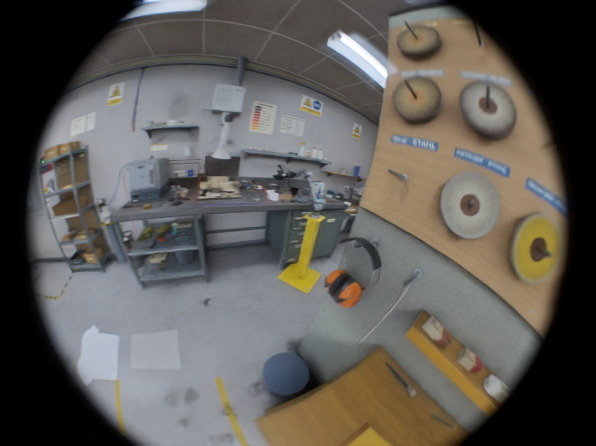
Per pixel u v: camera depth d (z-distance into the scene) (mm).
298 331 1213
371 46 597
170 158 1268
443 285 243
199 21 314
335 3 255
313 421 172
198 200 1243
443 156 212
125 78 458
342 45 652
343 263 547
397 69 224
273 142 1788
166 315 977
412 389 206
